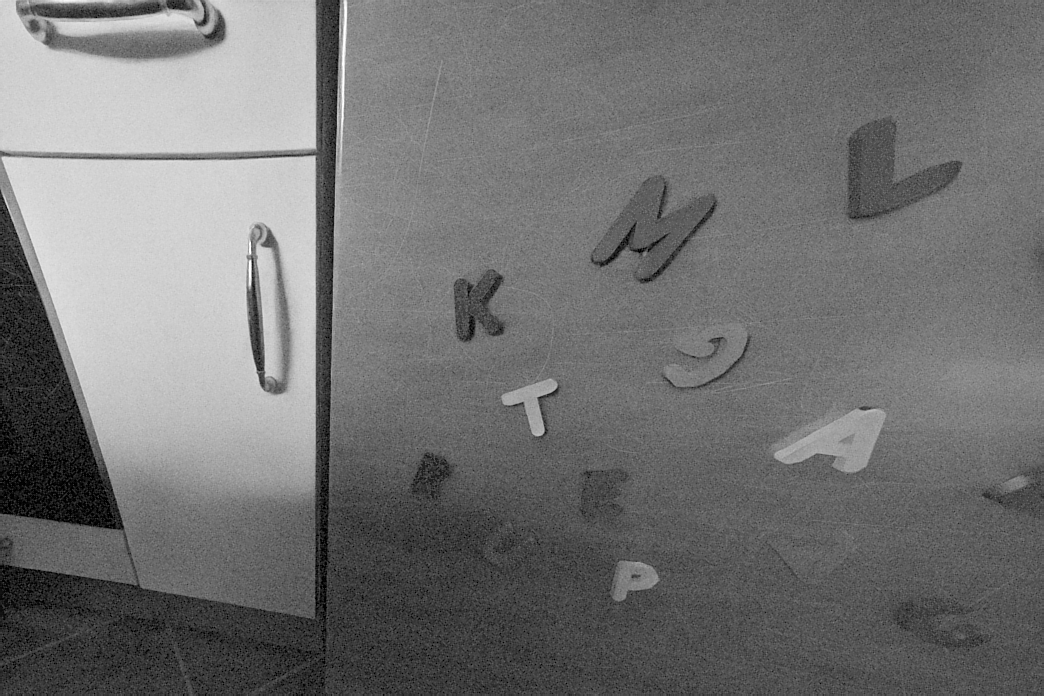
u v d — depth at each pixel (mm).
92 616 845
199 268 420
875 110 241
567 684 475
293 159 360
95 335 486
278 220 383
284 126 351
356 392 368
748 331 289
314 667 733
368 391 365
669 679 438
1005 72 232
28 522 687
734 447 323
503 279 303
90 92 376
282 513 548
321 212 388
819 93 241
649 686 448
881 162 243
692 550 368
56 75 377
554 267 293
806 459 318
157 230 413
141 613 829
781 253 270
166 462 553
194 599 765
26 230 456
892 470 312
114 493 604
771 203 261
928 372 284
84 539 676
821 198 257
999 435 293
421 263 309
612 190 270
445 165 281
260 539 581
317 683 707
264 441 500
